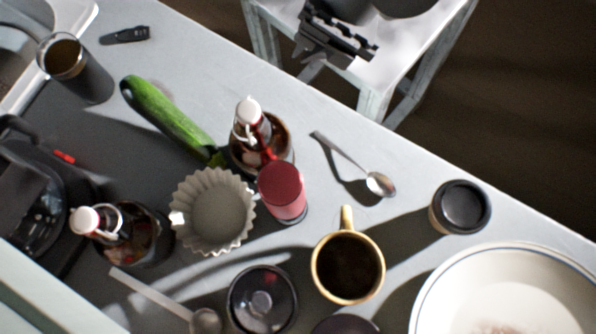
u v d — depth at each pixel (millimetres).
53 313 297
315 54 624
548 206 1655
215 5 1944
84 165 876
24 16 1181
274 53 1279
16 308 293
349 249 793
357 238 719
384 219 805
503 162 1701
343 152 828
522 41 1792
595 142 1688
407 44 951
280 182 633
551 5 1812
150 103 823
